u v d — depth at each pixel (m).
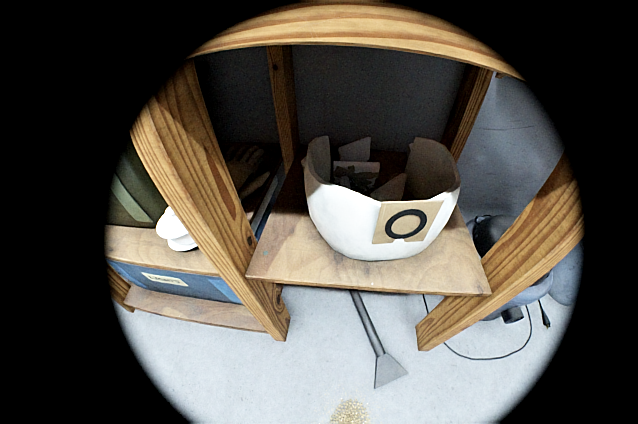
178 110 0.177
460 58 0.108
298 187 0.530
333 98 0.570
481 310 0.396
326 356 0.668
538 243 0.269
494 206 0.824
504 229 0.608
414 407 0.579
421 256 0.408
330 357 0.667
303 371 0.635
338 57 0.489
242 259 0.352
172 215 0.343
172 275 0.523
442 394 0.601
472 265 0.399
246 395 0.577
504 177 0.716
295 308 0.768
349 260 0.394
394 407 0.579
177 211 0.230
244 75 0.525
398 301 0.805
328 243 0.402
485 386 0.611
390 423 0.550
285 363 0.647
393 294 0.823
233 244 0.319
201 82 0.433
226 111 0.604
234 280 0.356
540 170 0.672
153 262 0.365
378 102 0.571
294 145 0.615
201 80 0.431
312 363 0.652
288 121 0.542
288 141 0.587
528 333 0.725
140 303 0.652
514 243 0.319
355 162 0.491
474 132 0.607
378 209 0.283
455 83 0.510
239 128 0.647
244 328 0.640
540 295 0.551
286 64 0.455
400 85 0.531
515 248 0.316
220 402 0.554
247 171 0.482
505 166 0.682
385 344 0.701
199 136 0.216
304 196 0.508
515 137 0.599
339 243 0.361
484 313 0.408
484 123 0.582
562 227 0.228
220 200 0.274
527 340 0.703
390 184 0.441
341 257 0.397
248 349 0.665
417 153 0.449
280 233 0.429
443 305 0.550
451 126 0.565
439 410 0.571
